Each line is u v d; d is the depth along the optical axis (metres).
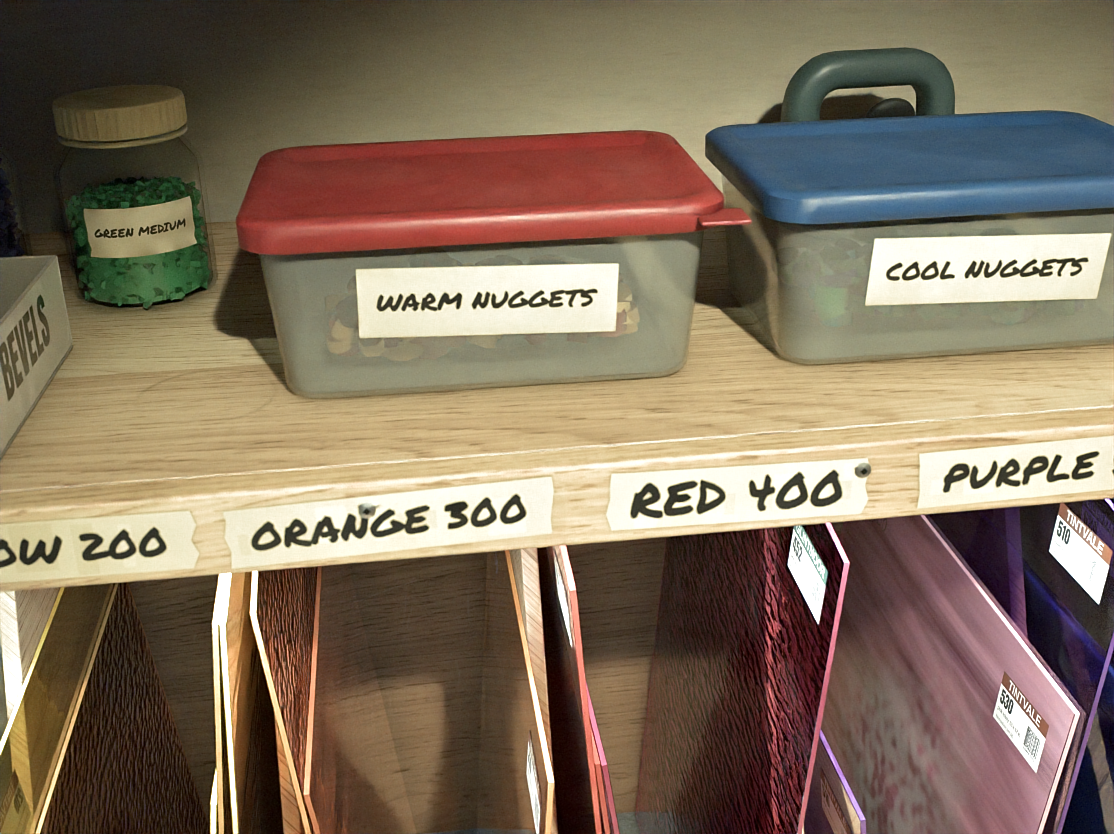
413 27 0.787
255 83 0.788
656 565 0.926
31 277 0.597
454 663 0.938
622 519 0.504
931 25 0.827
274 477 0.490
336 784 0.666
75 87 0.776
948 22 0.827
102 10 0.760
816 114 0.753
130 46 0.771
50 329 0.579
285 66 0.787
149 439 0.522
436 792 0.982
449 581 0.909
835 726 0.925
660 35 0.808
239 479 0.489
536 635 0.692
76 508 0.474
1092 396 0.540
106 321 0.645
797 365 0.576
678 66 0.817
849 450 0.505
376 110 0.804
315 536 0.490
